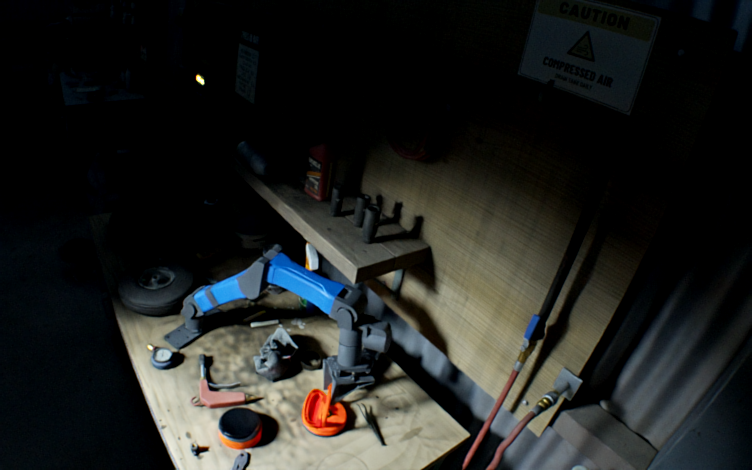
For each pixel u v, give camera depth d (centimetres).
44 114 478.9
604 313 77.4
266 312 139.9
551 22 73.1
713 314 71.1
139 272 132.8
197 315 118.7
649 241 68.4
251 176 129.4
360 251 102.0
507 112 85.3
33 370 188.6
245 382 113.6
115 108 309.1
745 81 52.6
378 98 113.8
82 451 161.4
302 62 138.1
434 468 118.6
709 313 71.8
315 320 141.2
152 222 162.2
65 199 335.6
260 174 125.6
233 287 109.0
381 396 118.7
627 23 62.7
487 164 91.9
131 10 286.2
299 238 190.0
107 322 231.2
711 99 55.8
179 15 211.9
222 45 186.8
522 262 90.1
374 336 100.5
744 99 55.0
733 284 67.5
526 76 80.0
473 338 105.1
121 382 199.1
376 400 117.2
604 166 66.1
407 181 111.9
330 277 175.5
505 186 89.6
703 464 66.4
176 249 159.5
